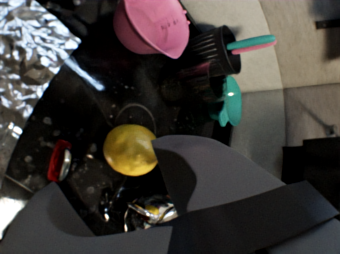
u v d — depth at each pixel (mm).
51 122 145
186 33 250
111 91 207
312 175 240
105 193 188
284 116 389
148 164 153
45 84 138
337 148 226
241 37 341
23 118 117
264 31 303
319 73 334
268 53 350
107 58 202
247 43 258
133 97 236
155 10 248
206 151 57
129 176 221
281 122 386
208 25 342
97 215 174
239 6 274
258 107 455
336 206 178
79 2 155
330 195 197
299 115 369
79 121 171
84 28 173
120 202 204
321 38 253
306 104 368
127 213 192
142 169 153
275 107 419
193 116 357
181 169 64
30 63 122
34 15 116
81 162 169
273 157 356
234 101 452
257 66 399
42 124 136
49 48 138
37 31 122
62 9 145
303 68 348
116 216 195
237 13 290
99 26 190
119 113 216
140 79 247
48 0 127
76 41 164
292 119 378
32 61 123
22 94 118
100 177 186
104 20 195
